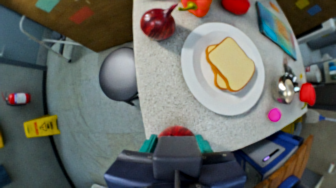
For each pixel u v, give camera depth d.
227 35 0.220
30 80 0.683
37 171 0.467
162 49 0.236
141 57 0.238
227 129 0.234
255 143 0.372
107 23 0.583
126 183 0.057
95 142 1.024
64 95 1.035
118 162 0.078
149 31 0.180
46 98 1.060
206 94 0.220
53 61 1.043
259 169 0.225
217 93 0.229
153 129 0.241
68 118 1.039
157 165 0.062
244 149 0.376
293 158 0.136
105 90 0.542
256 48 0.209
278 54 0.220
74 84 1.022
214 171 0.068
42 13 0.163
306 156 0.123
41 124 0.744
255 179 0.232
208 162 0.083
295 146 0.185
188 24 0.232
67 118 1.040
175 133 0.185
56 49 1.037
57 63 1.037
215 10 0.227
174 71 0.236
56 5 0.195
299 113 0.218
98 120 1.014
